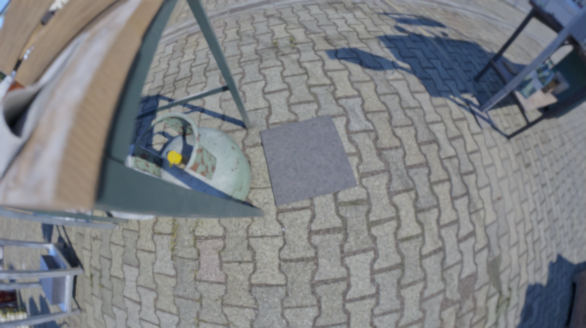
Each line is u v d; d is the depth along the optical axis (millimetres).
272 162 824
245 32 1300
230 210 291
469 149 519
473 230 385
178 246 786
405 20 969
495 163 410
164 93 1252
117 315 686
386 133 723
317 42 1061
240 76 1099
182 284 706
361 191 670
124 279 778
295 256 648
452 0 938
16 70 149
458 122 589
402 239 536
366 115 787
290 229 697
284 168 798
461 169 515
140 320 657
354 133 774
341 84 889
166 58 1461
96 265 854
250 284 647
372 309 459
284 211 735
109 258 852
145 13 112
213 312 623
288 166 797
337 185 706
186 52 1399
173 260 765
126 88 106
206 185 509
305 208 716
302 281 599
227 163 541
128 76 108
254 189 804
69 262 922
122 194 89
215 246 747
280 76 1016
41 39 126
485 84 548
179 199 149
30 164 56
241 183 578
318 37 1080
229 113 1002
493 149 436
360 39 990
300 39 1111
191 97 681
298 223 698
